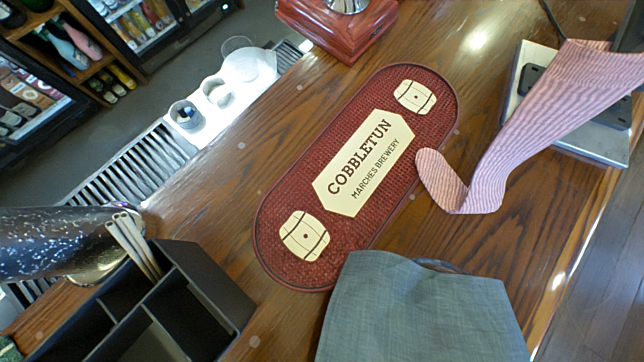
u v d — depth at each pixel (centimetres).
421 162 39.5
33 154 144.8
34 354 23.2
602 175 40.7
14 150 131.6
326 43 46.7
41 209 25.2
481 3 52.7
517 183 40.1
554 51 47.2
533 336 33.3
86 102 144.2
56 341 24.6
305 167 40.2
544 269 36.0
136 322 27.7
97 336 30.7
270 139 42.1
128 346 31.3
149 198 38.6
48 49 139.3
